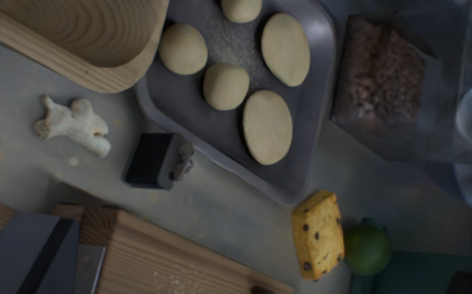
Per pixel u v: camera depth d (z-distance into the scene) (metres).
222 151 0.746
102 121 0.623
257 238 0.809
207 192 0.747
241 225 0.788
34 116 0.589
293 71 0.826
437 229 1.159
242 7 0.735
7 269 0.081
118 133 0.656
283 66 0.812
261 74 0.812
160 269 0.579
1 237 0.087
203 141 0.703
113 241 0.543
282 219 0.845
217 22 0.756
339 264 0.939
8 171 0.571
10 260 0.083
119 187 0.657
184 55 0.669
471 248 1.263
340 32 0.939
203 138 0.731
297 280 0.868
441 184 1.066
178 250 0.594
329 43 0.878
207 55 0.744
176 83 0.710
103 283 0.535
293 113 0.856
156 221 0.692
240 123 0.784
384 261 0.910
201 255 0.615
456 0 0.951
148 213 0.684
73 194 0.618
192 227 0.730
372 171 1.002
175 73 0.709
